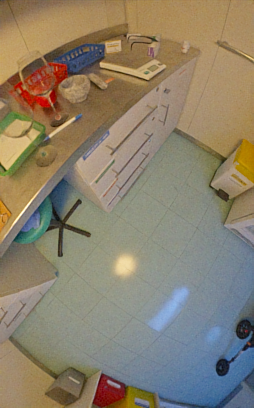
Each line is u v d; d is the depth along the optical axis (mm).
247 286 884
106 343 847
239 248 1020
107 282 1042
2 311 480
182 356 727
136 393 523
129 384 632
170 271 1033
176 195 1238
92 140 414
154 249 1104
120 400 452
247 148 793
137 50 602
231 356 604
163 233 1140
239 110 796
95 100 448
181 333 828
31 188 352
